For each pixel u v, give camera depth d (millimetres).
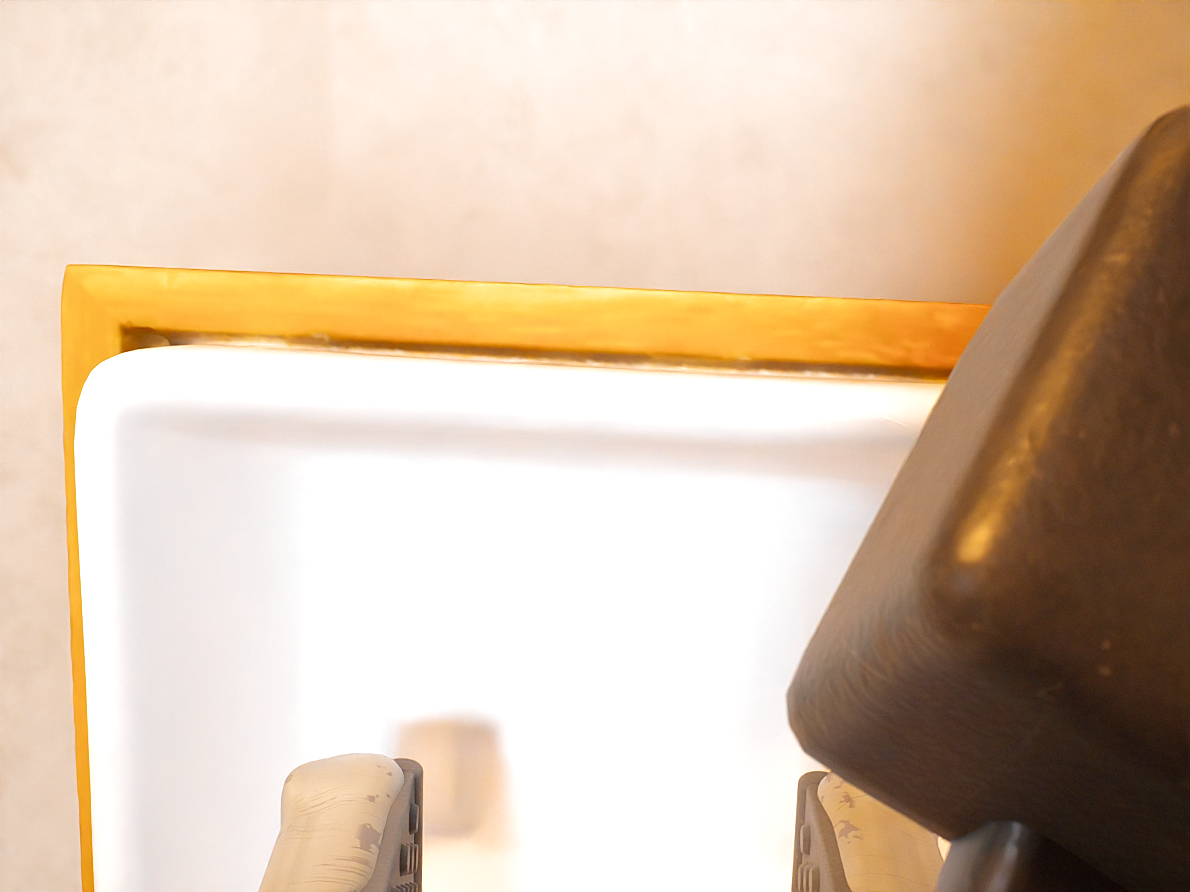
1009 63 285
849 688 94
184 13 296
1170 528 84
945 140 289
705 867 295
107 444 260
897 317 259
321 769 239
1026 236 291
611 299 262
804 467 269
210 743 281
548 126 295
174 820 278
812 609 282
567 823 296
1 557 320
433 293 265
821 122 290
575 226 298
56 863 333
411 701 291
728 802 293
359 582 290
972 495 85
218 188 302
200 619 275
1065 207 289
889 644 89
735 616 286
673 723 289
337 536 289
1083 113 286
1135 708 83
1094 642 83
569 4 290
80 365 272
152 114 300
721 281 297
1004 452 85
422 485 285
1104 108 285
